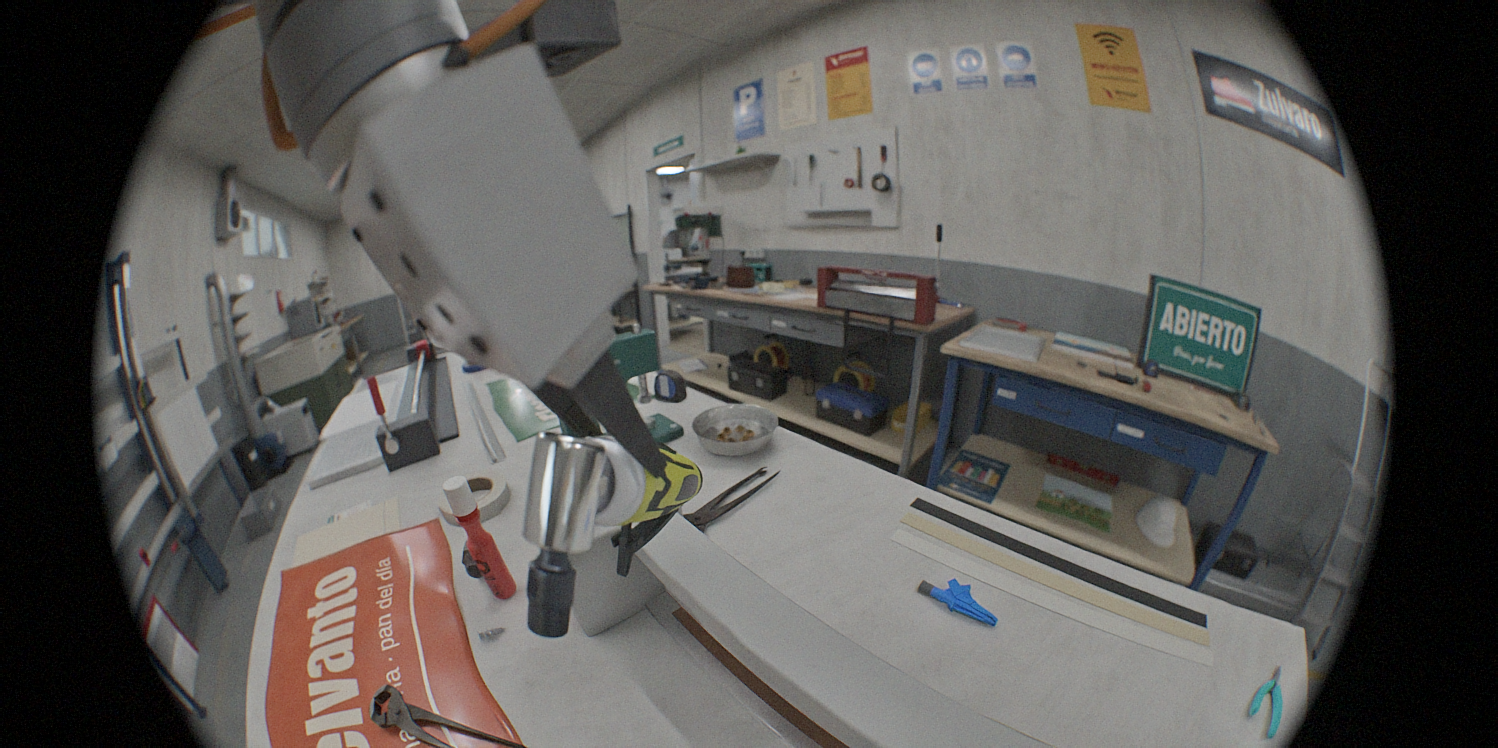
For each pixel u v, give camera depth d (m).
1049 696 0.213
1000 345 1.423
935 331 1.694
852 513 0.510
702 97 3.026
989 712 0.221
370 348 5.860
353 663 0.216
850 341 1.968
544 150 0.079
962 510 0.488
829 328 1.965
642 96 3.633
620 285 0.111
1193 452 0.739
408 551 0.402
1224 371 0.784
